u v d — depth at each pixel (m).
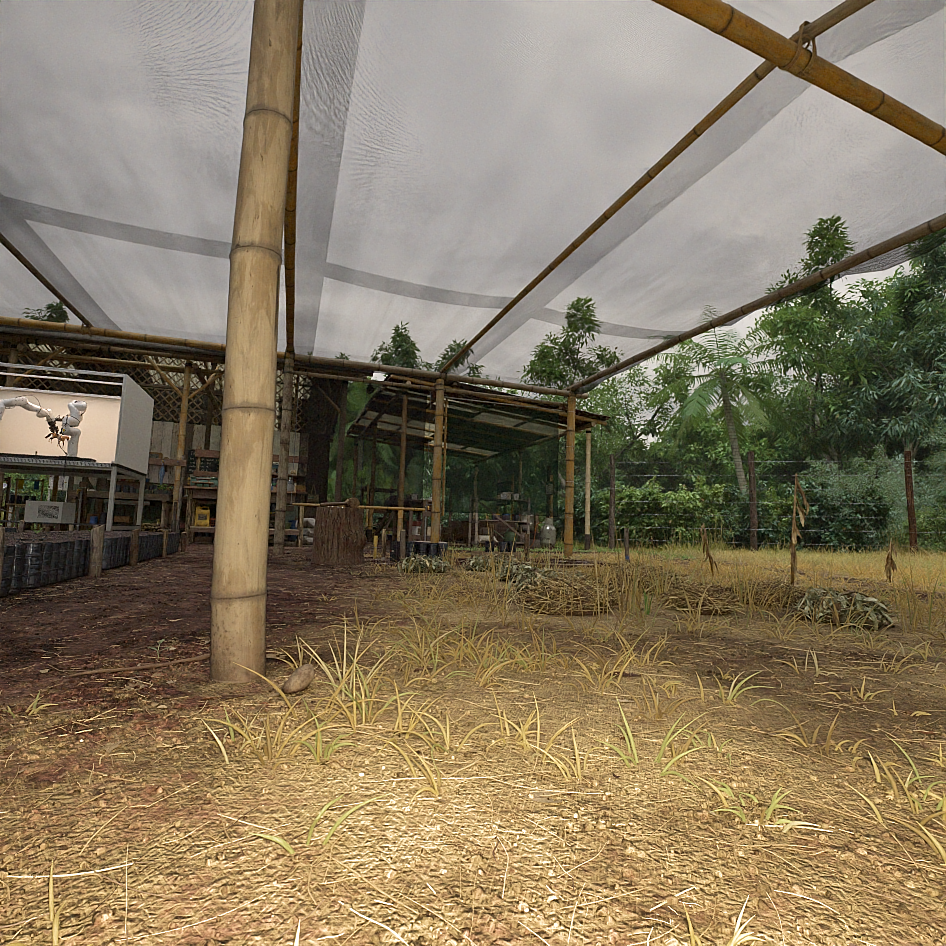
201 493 7.212
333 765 0.637
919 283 21.968
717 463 33.815
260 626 1.007
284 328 5.126
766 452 31.018
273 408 1.047
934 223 2.705
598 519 12.548
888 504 9.525
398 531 8.760
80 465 5.410
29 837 0.454
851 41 1.723
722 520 10.430
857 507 9.846
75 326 5.008
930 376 19.276
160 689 0.902
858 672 1.141
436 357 5.701
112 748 0.652
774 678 1.091
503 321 4.591
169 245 3.407
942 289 21.400
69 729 0.706
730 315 4.133
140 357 10.655
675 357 26.062
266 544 1.033
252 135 1.046
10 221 3.179
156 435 10.032
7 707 0.766
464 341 5.187
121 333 5.134
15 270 3.902
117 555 3.208
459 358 5.763
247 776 0.600
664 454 39.689
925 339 20.627
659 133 2.245
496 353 5.413
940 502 9.800
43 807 0.504
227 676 0.962
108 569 3.040
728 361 23.027
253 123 1.049
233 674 0.965
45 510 5.597
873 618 1.684
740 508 11.099
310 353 5.894
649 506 10.711
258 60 1.058
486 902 0.406
